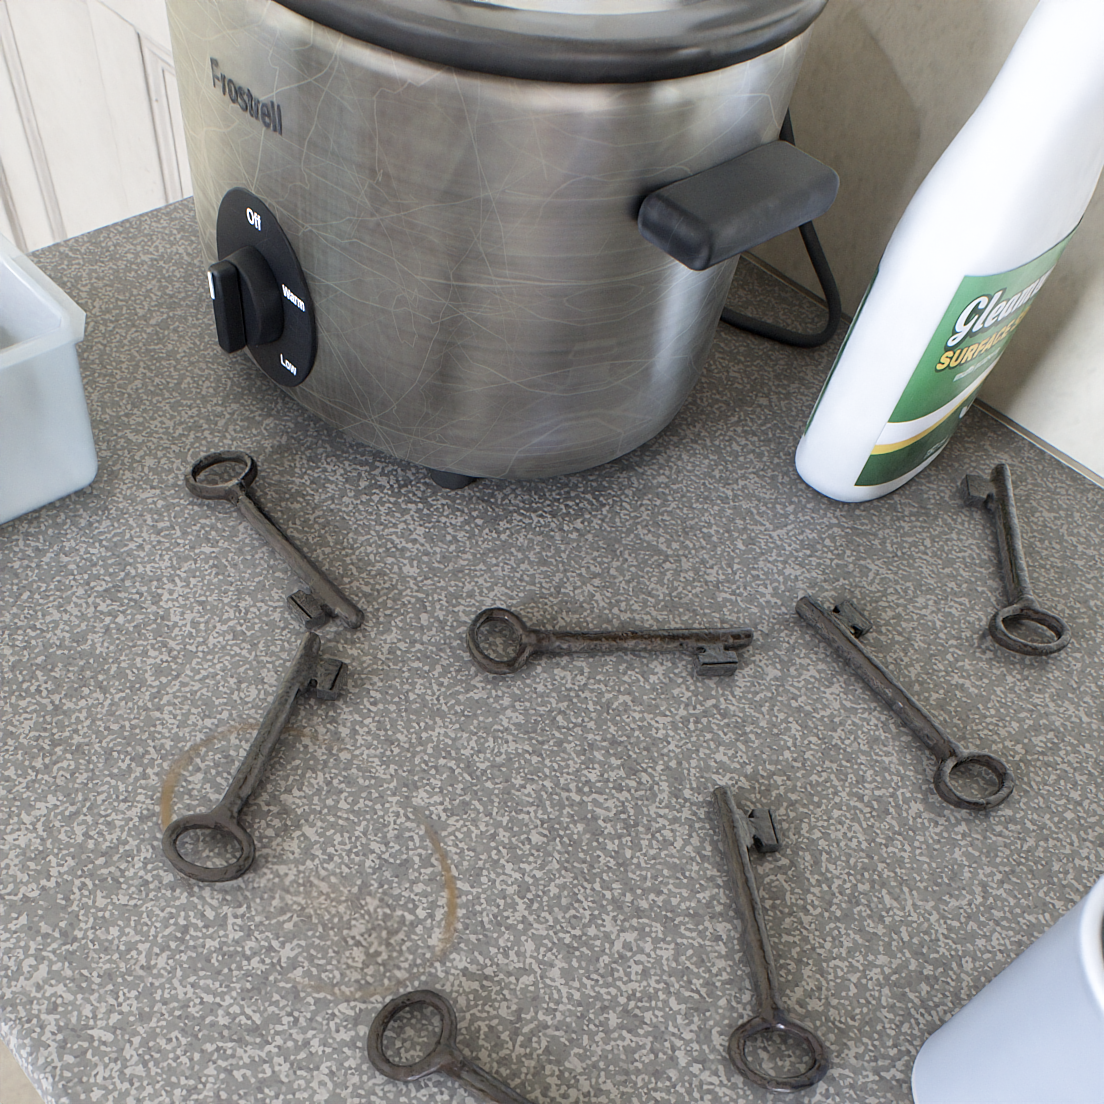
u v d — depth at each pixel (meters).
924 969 0.333
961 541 0.433
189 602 0.390
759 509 0.435
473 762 0.362
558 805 0.355
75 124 1.029
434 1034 0.312
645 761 0.367
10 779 0.347
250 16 0.310
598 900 0.338
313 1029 0.310
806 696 0.386
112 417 0.438
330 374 0.396
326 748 0.361
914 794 0.367
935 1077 0.295
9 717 0.359
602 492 0.434
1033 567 0.428
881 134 0.443
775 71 0.313
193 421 0.440
